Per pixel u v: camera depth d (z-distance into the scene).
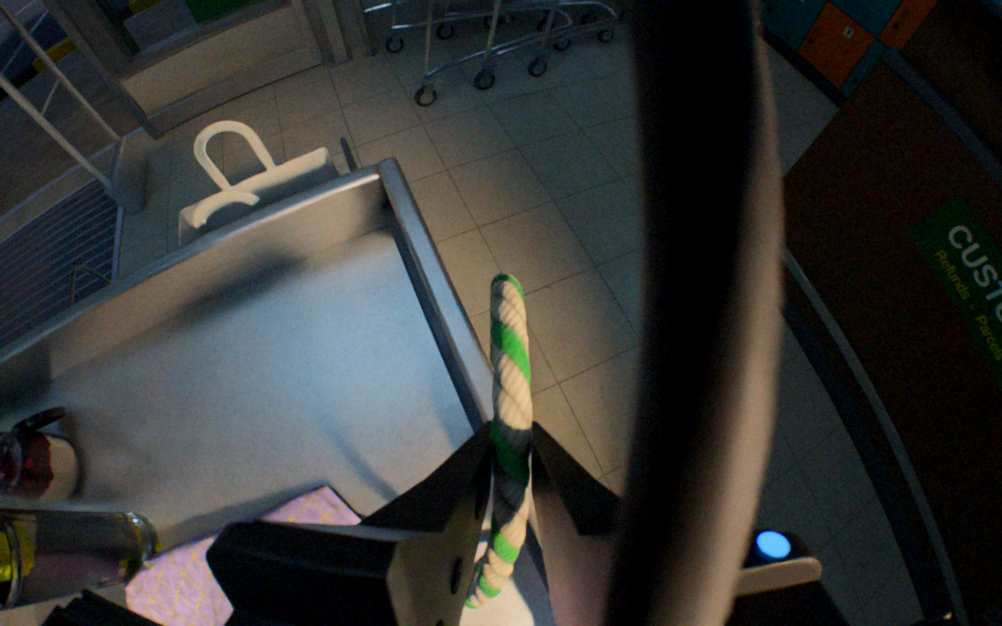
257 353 0.354
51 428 0.314
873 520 0.917
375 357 0.352
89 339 0.325
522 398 0.108
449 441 0.322
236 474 0.308
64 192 1.554
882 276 0.795
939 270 0.632
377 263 0.390
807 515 0.951
